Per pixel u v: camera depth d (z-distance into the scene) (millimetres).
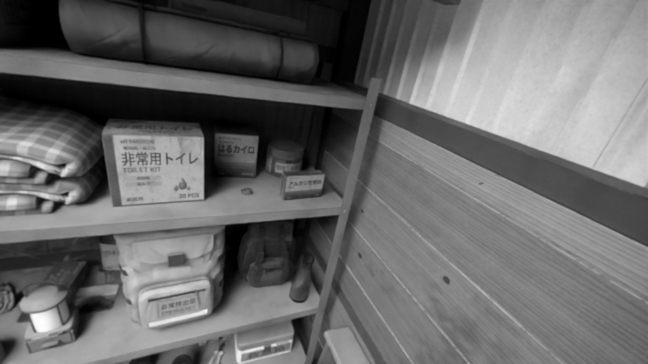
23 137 637
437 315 745
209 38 665
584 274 466
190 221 769
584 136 538
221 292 1054
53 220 663
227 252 1367
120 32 588
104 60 615
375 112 957
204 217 781
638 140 474
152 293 867
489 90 702
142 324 903
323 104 773
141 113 1013
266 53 732
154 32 614
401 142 851
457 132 672
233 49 694
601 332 448
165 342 935
